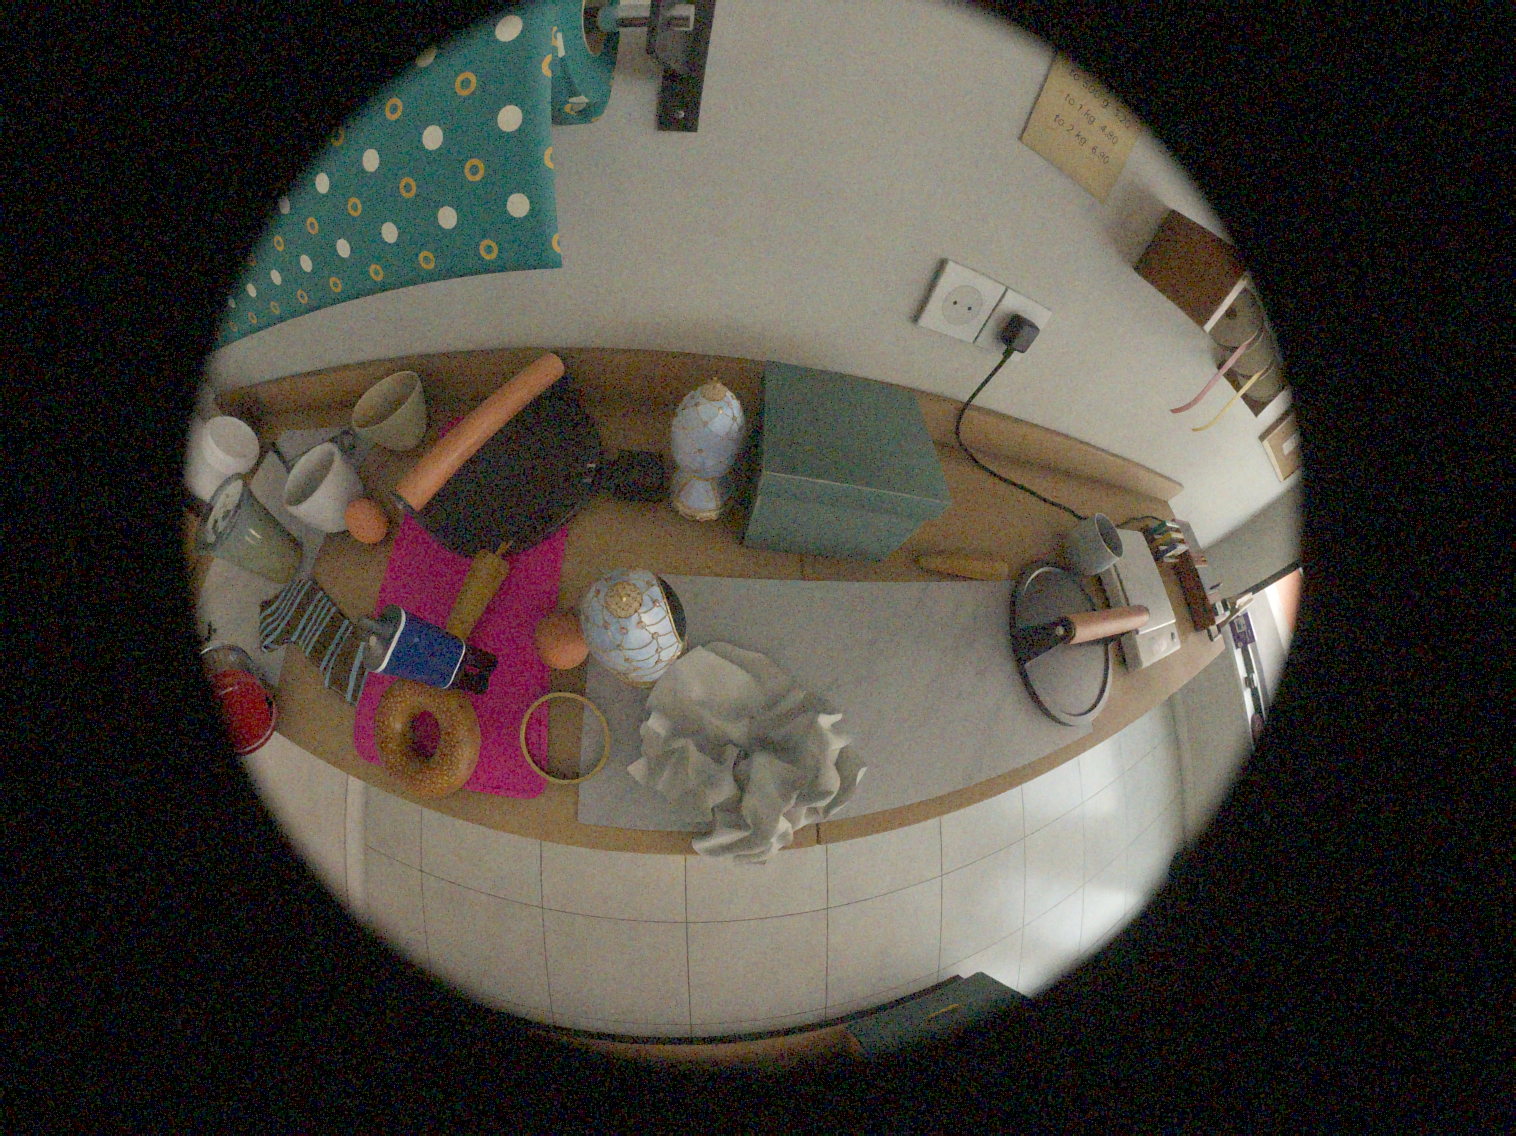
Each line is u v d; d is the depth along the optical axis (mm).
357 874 401
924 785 245
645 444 395
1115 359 335
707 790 206
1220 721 780
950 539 394
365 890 393
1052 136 142
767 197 245
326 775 474
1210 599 374
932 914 692
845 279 312
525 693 241
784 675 272
